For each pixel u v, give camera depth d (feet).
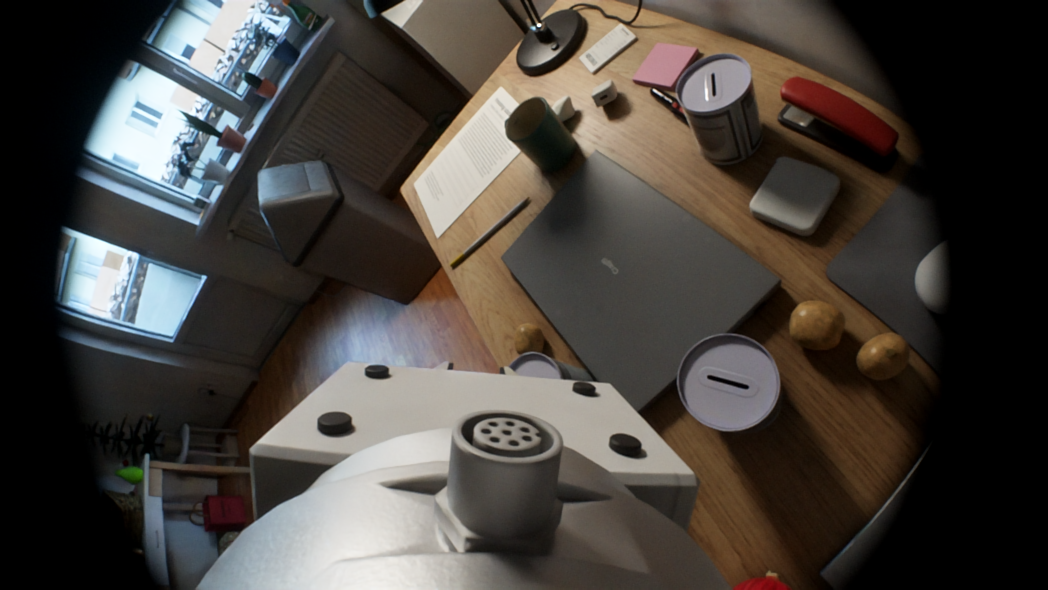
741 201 1.487
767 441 1.213
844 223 1.236
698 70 1.385
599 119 2.060
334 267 5.510
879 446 1.007
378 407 0.257
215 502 8.158
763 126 1.505
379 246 5.651
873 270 1.135
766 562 1.102
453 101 7.295
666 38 1.937
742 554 1.152
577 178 1.937
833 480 1.062
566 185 1.968
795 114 1.404
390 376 0.318
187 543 7.984
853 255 1.185
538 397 0.307
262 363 9.963
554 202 1.984
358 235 5.376
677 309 1.455
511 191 2.317
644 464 0.218
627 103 1.975
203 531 8.486
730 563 1.163
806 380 1.192
